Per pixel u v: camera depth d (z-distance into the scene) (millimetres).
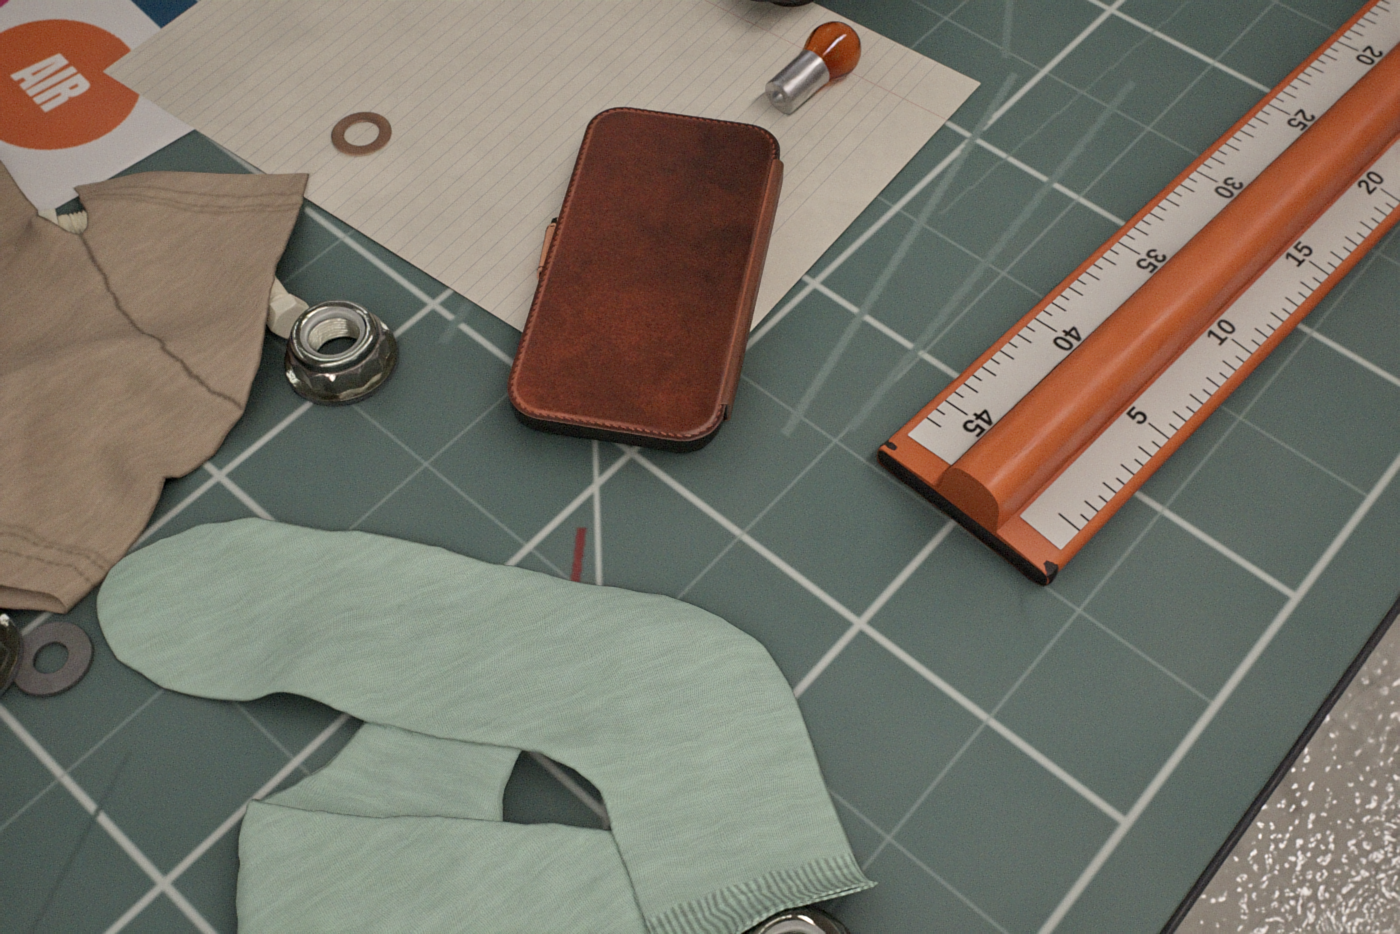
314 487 506
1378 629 472
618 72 613
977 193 576
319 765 451
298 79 613
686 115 579
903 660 468
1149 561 486
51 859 437
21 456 496
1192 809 441
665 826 436
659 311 526
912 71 612
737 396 524
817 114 599
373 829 432
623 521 497
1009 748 452
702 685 456
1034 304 545
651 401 505
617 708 450
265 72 616
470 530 496
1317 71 596
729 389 508
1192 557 487
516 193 577
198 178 579
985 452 475
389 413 522
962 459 476
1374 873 1336
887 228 566
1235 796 443
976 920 424
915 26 628
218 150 593
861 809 442
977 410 507
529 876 426
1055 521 483
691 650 461
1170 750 451
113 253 551
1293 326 530
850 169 582
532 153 589
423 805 435
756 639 473
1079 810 441
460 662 463
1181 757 449
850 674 466
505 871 424
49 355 513
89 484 504
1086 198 573
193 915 427
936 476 493
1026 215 569
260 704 463
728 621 476
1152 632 472
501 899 422
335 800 443
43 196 580
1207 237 523
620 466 509
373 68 616
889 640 472
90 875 434
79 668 468
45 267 553
